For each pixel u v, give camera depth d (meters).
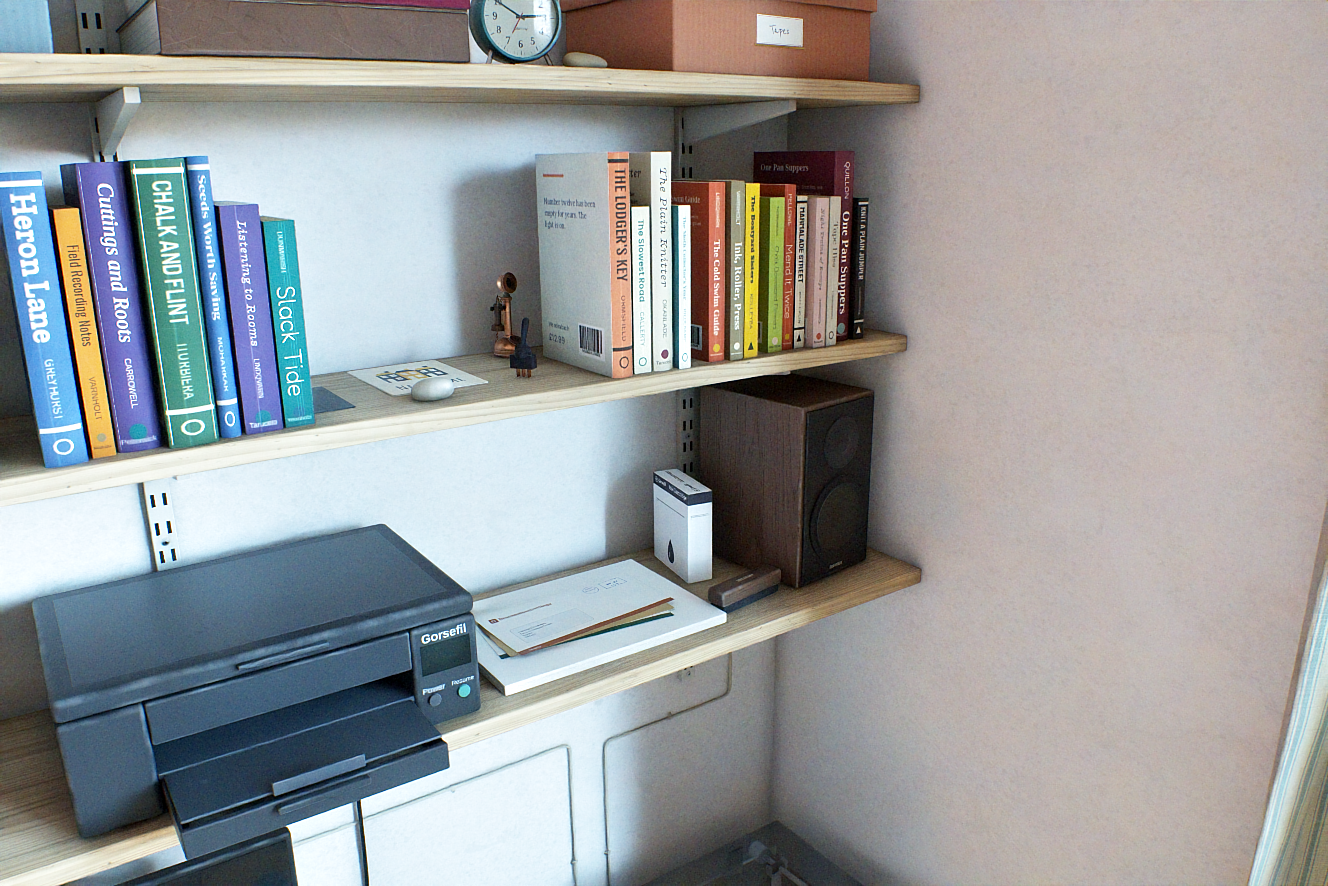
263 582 1.001
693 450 1.451
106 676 0.815
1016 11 1.098
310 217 1.079
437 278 1.180
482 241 1.203
